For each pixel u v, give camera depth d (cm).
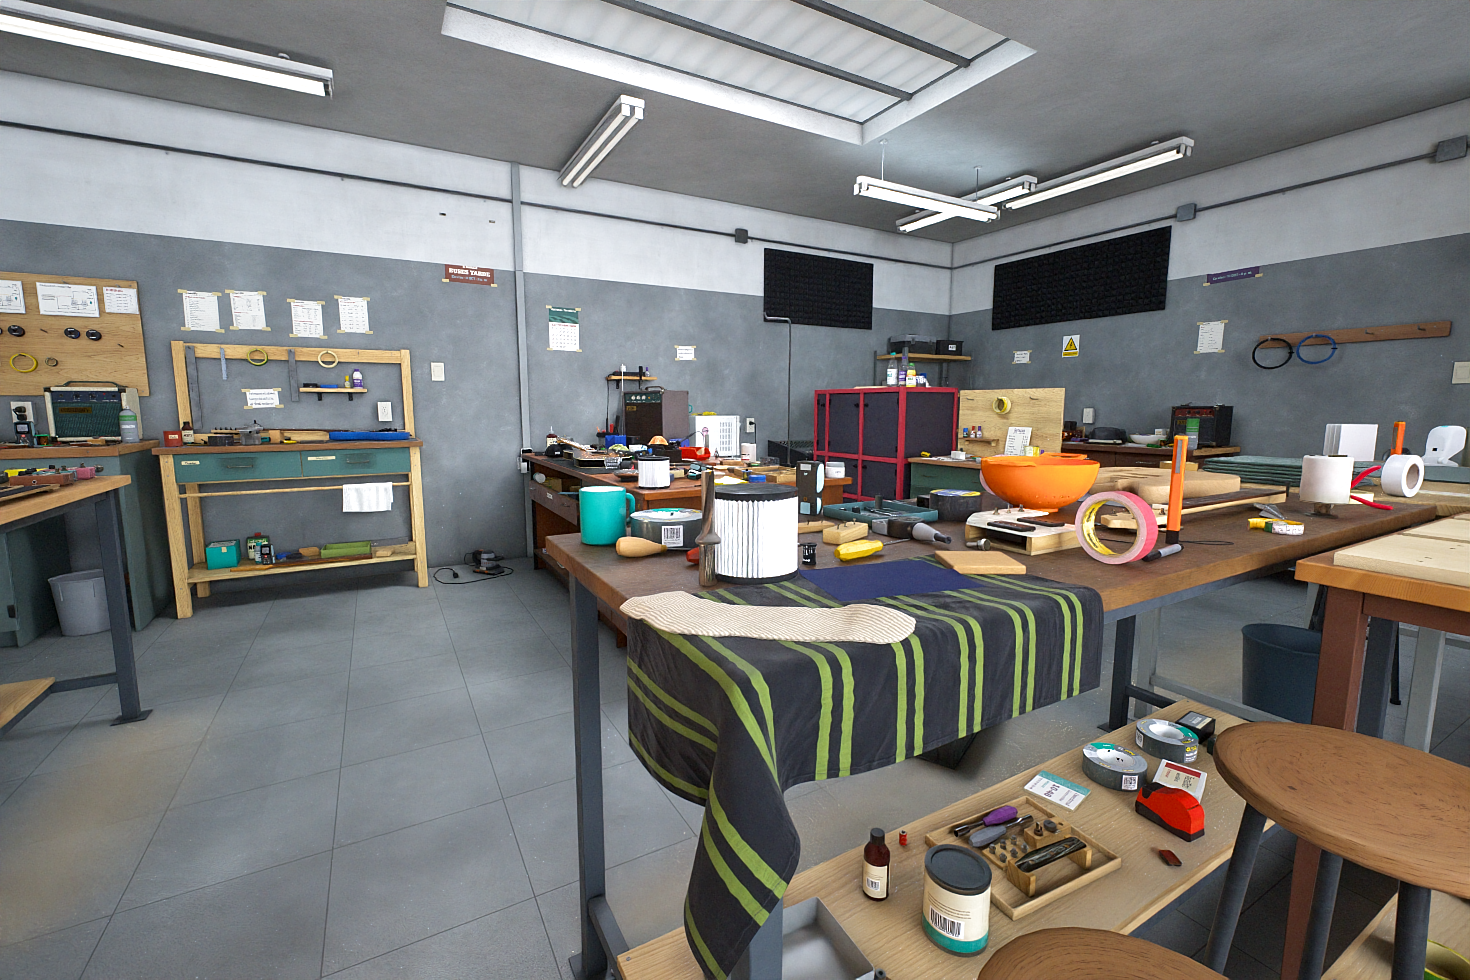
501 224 417.6
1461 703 227.5
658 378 485.0
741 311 514.9
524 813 166.7
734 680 53.5
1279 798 67.9
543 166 422.8
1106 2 251.3
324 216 369.4
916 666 62.0
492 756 193.9
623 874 145.0
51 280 315.2
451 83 313.8
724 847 48.9
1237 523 124.2
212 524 359.0
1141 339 477.7
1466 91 323.0
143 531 314.7
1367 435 260.6
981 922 101.7
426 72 303.4
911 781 180.7
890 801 171.6
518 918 132.6
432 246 398.9
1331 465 127.3
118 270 328.4
